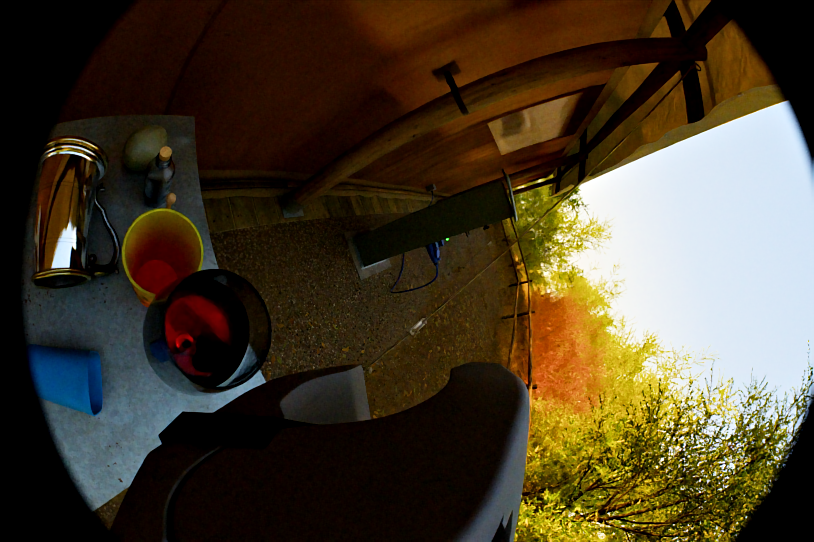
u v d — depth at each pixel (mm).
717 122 339
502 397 55
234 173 898
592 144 1920
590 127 2331
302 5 296
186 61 255
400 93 855
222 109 500
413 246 1547
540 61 593
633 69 947
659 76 562
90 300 103
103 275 118
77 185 60
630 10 330
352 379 101
